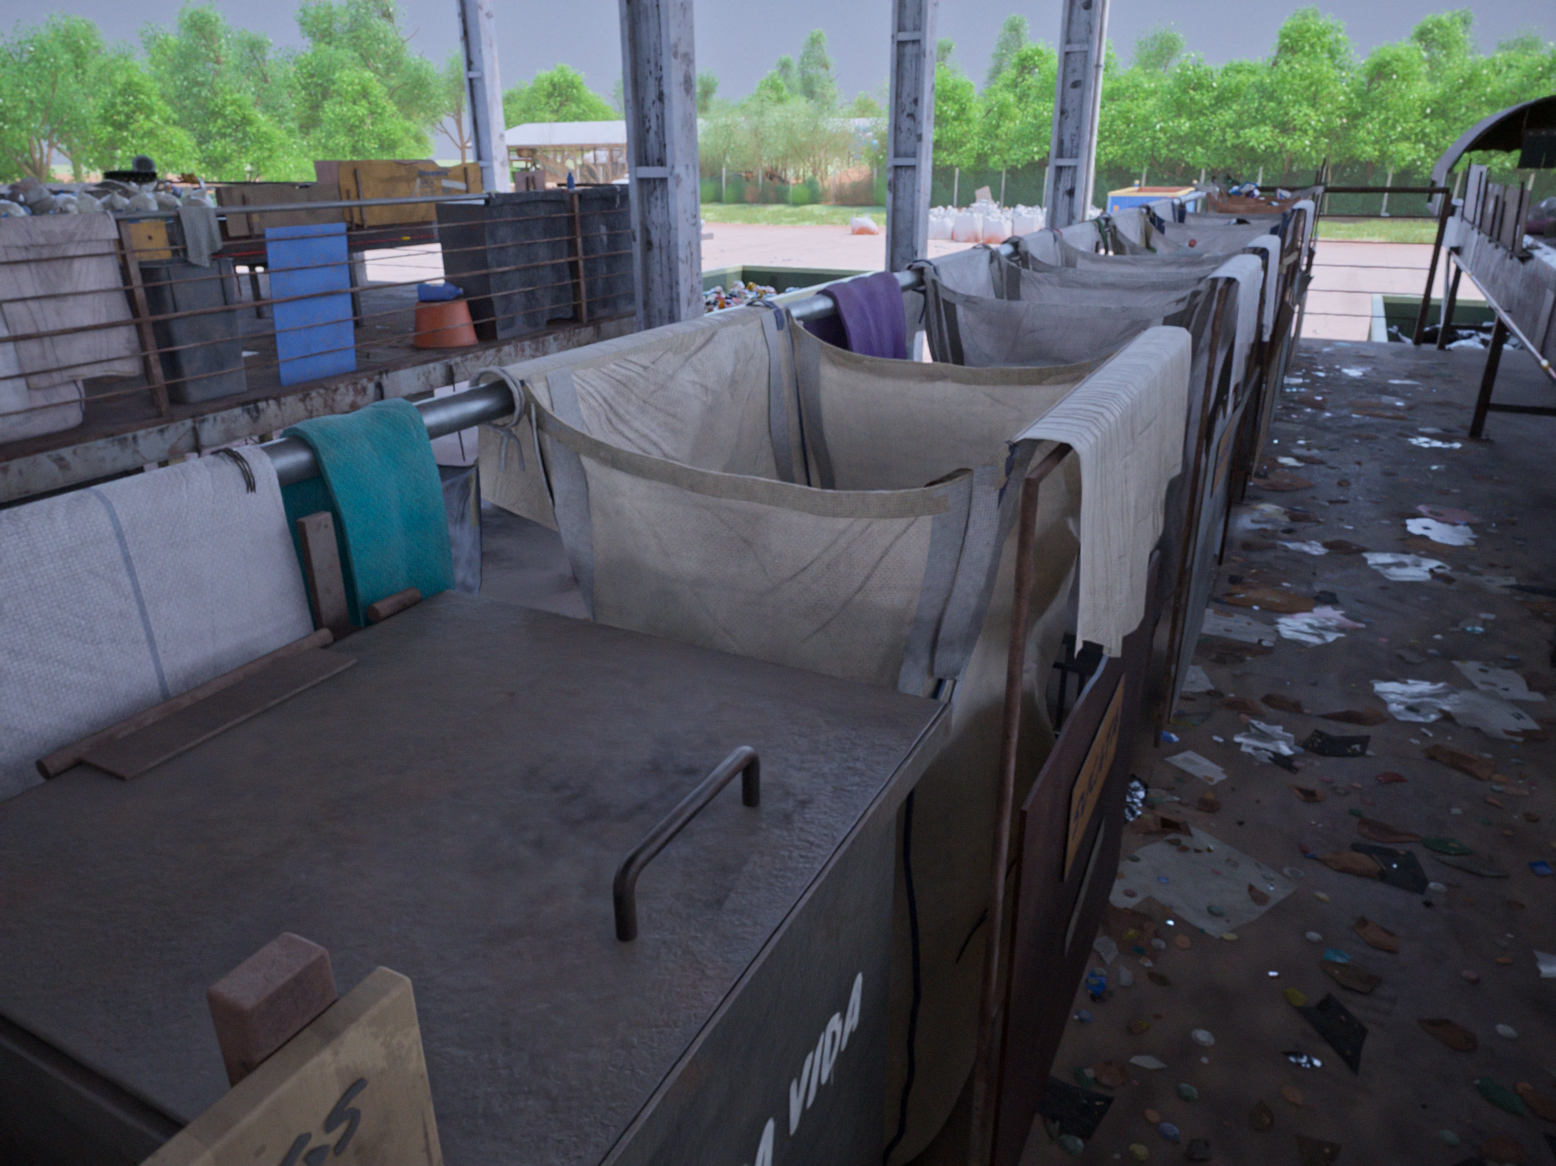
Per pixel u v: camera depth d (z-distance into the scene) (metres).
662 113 8.133
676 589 1.150
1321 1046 1.585
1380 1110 1.479
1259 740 2.403
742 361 1.623
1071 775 1.179
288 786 0.706
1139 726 2.470
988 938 1.026
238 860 0.632
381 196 8.319
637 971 0.543
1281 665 2.755
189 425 5.604
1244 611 3.079
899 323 2.141
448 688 0.834
